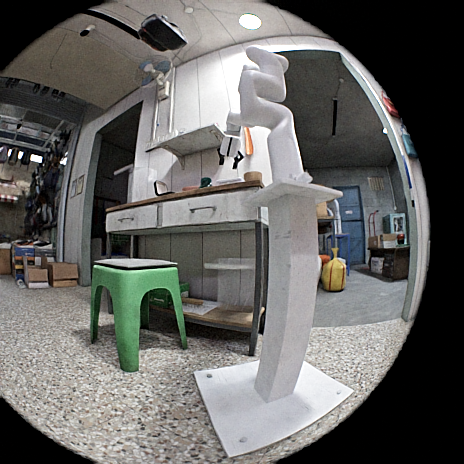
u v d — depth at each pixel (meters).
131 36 1.016
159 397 0.458
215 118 1.234
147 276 0.734
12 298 1.138
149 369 0.631
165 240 1.408
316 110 2.120
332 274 1.590
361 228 3.554
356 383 0.280
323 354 0.574
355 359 0.425
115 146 3.331
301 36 0.730
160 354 0.766
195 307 0.962
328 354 0.558
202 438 0.270
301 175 0.394
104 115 2.221
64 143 2.793
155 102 1.622
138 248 1.563
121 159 3.465
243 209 0.781
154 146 1.511
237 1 0.511
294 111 2.319
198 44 1.184
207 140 1.135
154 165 1.531
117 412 0.354
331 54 0.647
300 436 0.181
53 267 1.864
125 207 1.217
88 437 0.210
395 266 1.305
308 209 0.424
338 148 3.026
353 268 2.967
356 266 3.186
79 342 0.768
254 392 0.443
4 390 0.202
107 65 1.363
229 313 0.910
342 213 3.914
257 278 0.744
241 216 0.784
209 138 1.109
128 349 0.614
